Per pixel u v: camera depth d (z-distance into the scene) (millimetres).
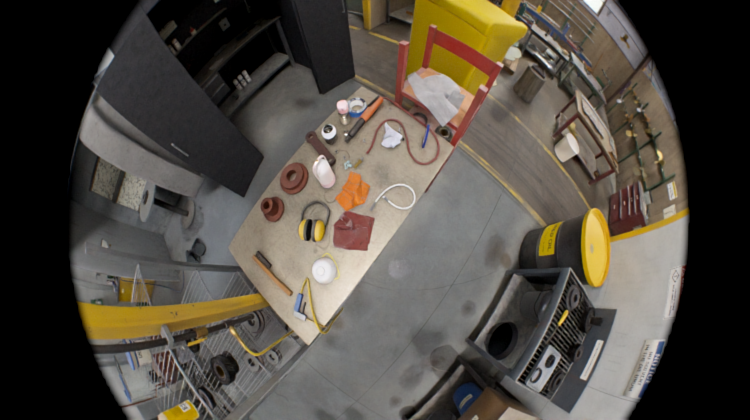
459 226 1784
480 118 2056
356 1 2216
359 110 1020
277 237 916
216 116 1115
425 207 1826
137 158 624
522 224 1775
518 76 2306
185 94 725
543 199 1833
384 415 1387
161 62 379
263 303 861
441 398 1295
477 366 1480
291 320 830
